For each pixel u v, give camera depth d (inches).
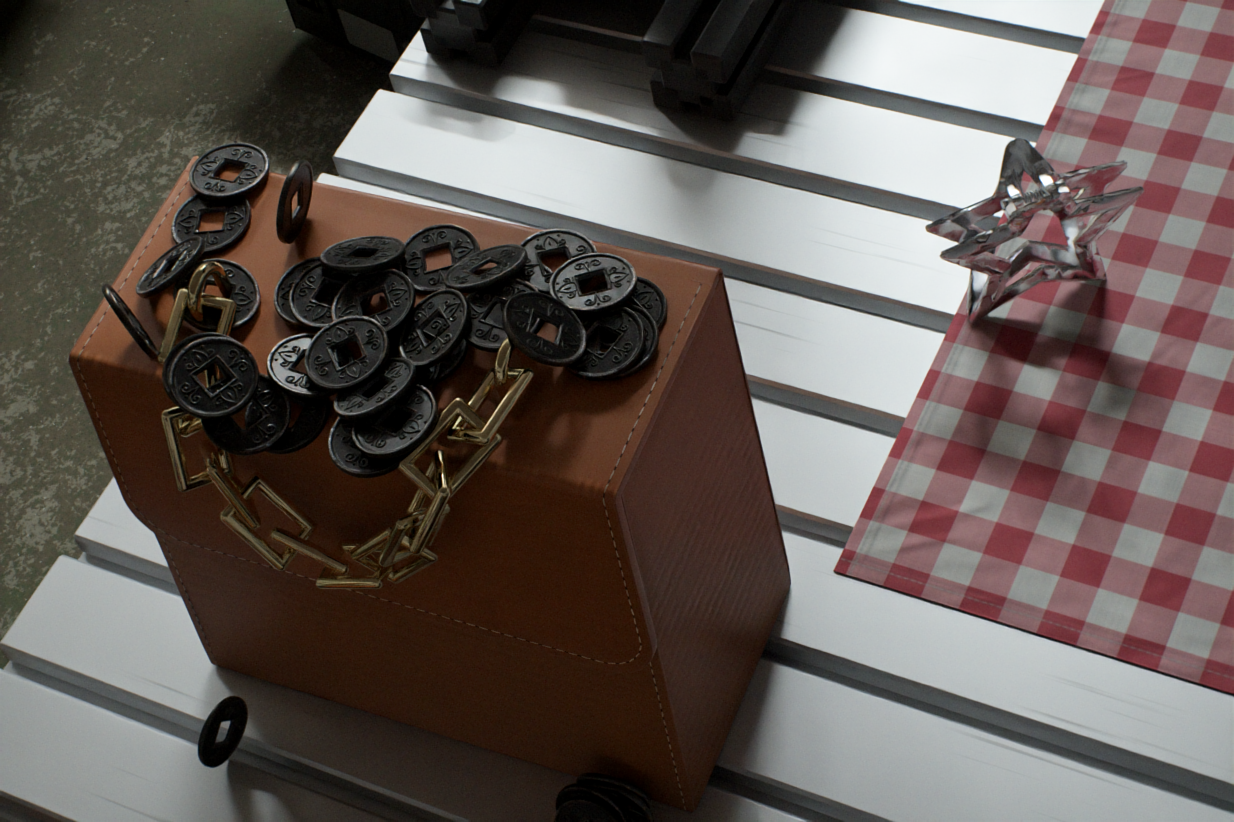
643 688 29.48
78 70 94.02
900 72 39.34
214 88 91.94
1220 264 35.62
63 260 87.55
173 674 34.41
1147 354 34.83
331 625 31.75
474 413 26.62
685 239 37.89
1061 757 31.09
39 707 34.47
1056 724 31.38
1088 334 35.25
